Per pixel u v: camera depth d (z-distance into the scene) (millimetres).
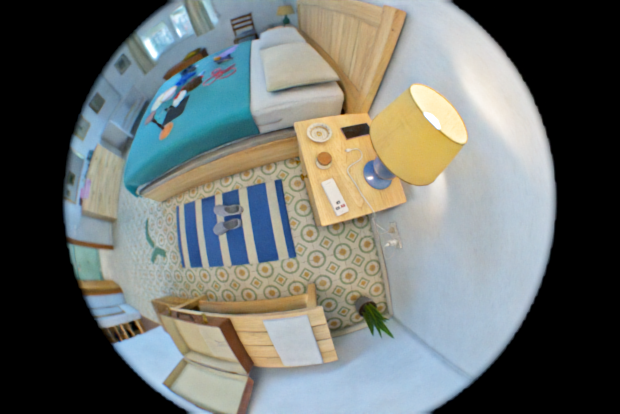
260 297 1003
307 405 209
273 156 1117
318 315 579
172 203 1166
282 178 1206
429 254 507
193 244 1081
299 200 1167
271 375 468
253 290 1015
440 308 389
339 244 1095
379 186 567
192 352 437
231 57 838
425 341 423
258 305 867
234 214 1108
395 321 797
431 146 219
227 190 1188
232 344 452
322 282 1034
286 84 621
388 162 324
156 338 460
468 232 295
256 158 1074
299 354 514
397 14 140
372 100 621
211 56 919
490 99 104
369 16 235
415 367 279
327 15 444
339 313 972
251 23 1231
